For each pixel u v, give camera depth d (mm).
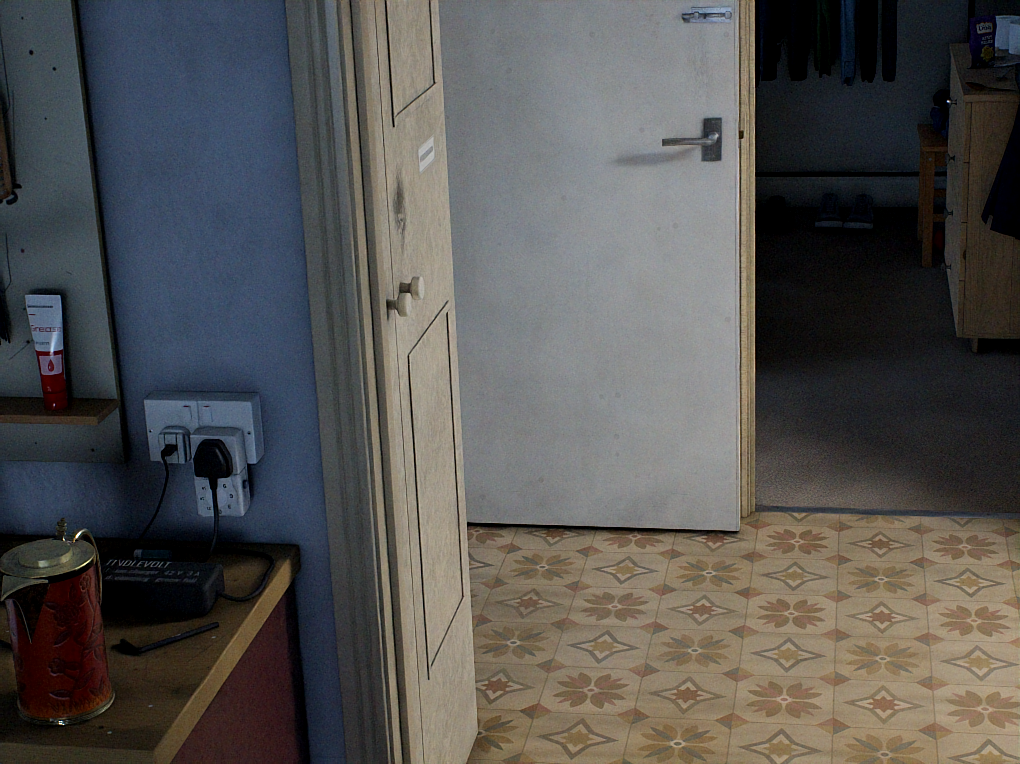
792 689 3865
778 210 7473
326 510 2449
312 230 2325
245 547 2485
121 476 2505
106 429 2449
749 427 4669
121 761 1992
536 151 4394
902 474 4952
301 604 2520
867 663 3959
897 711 3760
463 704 3581
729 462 4562
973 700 3789
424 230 3188
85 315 2401
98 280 2382
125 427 2480
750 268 4551
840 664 3960
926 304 6399
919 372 5728
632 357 4518
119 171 2362
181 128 2329
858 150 7676
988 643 4021
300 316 2383
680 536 4630
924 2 7439
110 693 2090
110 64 2318
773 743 3662
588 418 4590
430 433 3260
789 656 4004
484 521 4731
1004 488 4832
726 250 4390
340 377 2386
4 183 2322
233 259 2374
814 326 6217
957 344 5971
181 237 2377
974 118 5642
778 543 4565
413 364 3125
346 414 2401
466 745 3616
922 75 7533
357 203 2329
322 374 2386
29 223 2373
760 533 4626
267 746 2399
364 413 2404
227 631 2248
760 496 4851
